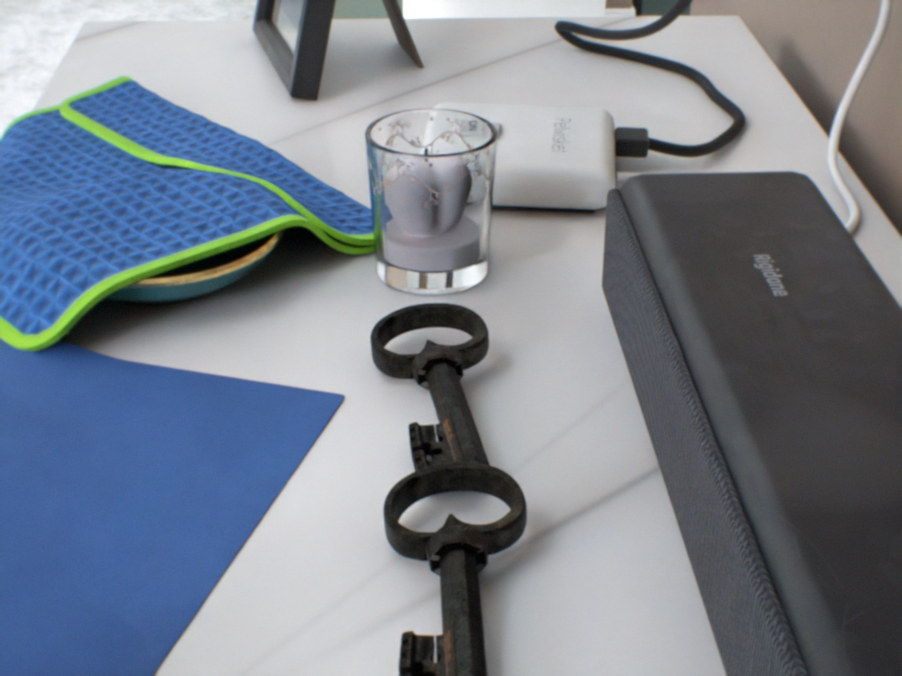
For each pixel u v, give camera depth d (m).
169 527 0.473
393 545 0.456
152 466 0.504
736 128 0.776
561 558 0.461
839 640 0.337
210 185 0.650
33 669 0.414
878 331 0.465
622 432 0.526
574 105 0.823
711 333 0.464
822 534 0.371
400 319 0.573
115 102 0.804
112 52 0.899
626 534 0.473
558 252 0.656
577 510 0.484
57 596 0.442
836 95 0.851
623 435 0.524
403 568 0.456
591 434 0.525
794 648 0.342
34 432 0.522
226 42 0.919
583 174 0.678
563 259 0.650
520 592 0.446
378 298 0.616
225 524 0.475
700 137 0.781
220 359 0.570
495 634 0.429
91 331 0.589
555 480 0.499
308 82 0.819
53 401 0.540
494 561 0.460
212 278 0.589
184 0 3.501
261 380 0.556
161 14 3.400
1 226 0.627
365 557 0.461
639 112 0.814
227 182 0.653
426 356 0.539
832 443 0.408
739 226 0.535
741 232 0.530
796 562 0.363
